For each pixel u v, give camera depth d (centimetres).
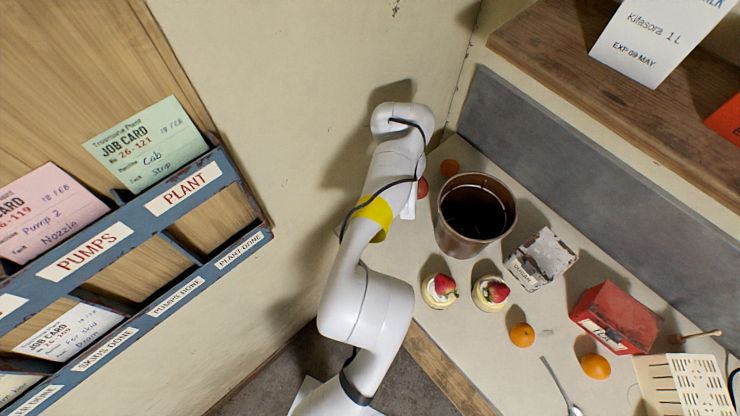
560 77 44.9
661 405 65.0
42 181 35.2
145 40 33.1
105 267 45.4
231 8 37.2
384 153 50.8
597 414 67.8
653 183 64.8
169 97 38.5
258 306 100.3
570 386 70.0
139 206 42.4
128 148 38.9
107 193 41.5
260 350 132.0
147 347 73.6
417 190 84.0
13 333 46.3
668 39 39.5
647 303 77.1
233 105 46.0
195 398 118.5
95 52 31.1
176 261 59.4
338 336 39.2
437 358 117.2
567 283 79.1
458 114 95.0
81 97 32.8
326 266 117.2
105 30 30.5
